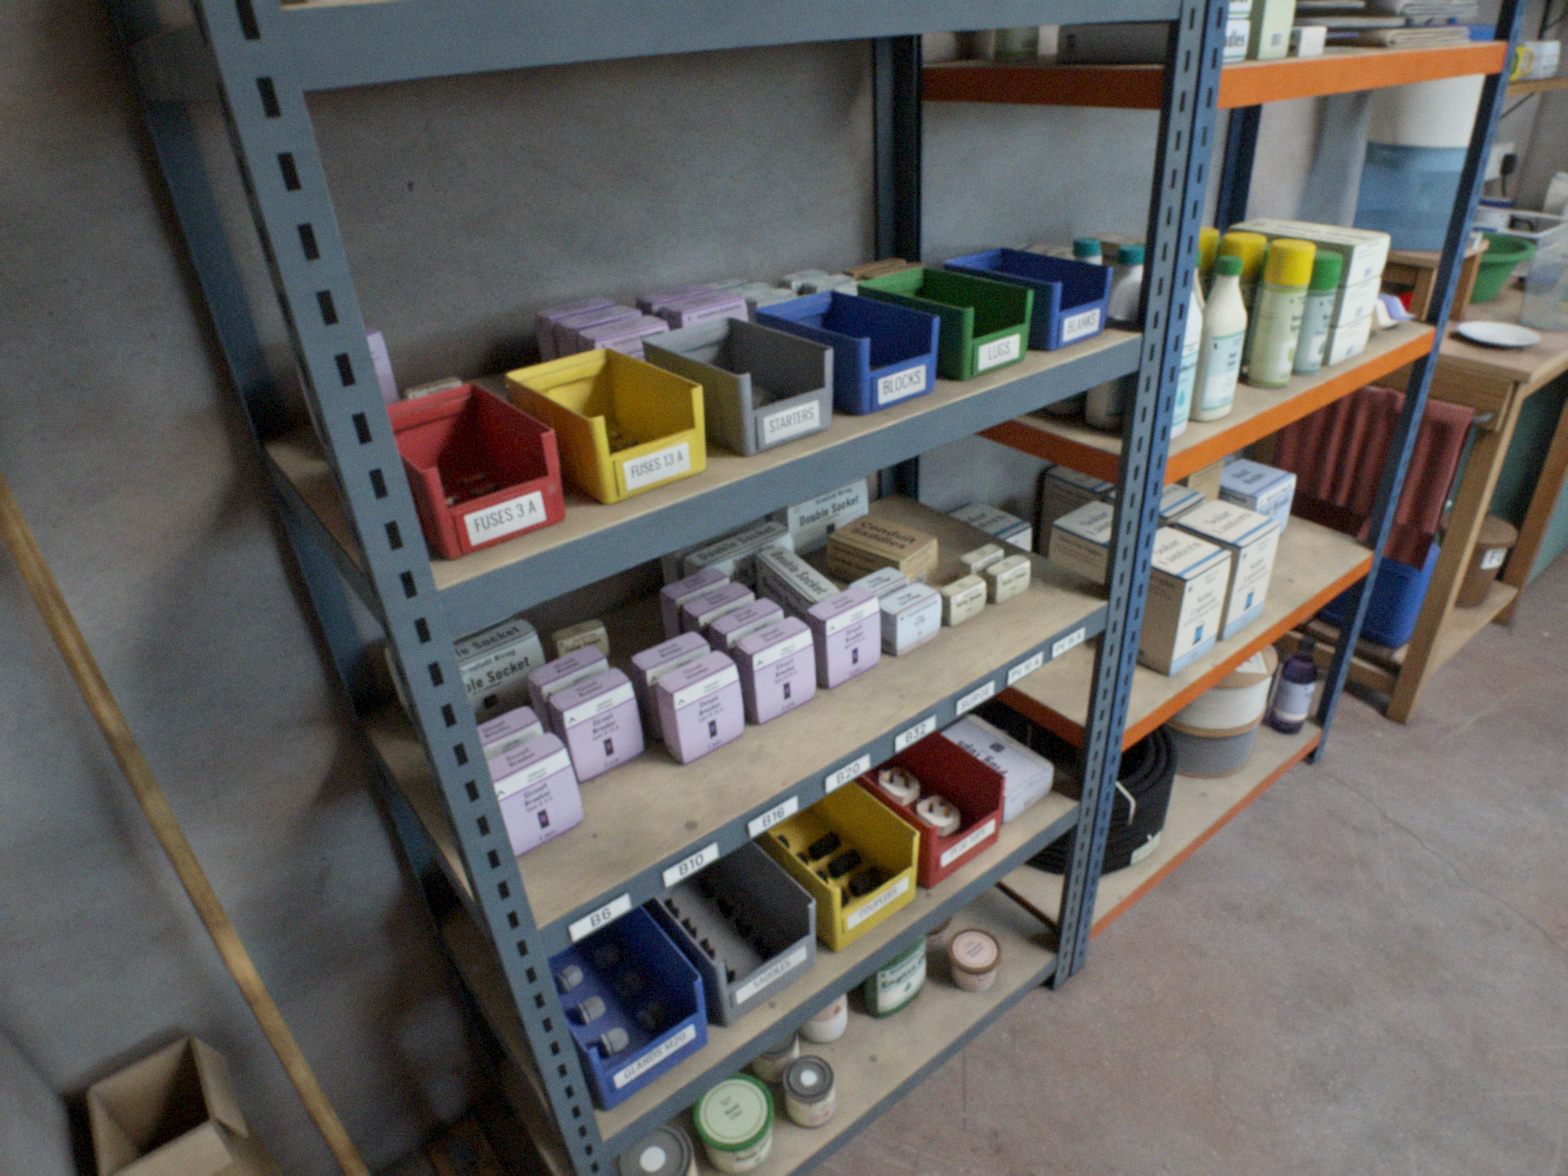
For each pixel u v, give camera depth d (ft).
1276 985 5.477
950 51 4.333
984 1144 4.817
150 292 2.844
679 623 3.824
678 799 3.267
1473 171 4.991
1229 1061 5.101
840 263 4.425
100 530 3.002
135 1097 3.668
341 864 4.029
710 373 2.711
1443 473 6.179
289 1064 3.402
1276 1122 4.792
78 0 2.467
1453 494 8.503
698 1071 3.659
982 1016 5.092
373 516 2.040
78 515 2.947
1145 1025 5.327
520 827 3.028
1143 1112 4.898
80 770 3.238
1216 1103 4.907
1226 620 5.285
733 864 4.377
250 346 3.050
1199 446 4.129
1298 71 3.522
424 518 2.325
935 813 4.646
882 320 3.199
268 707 3.571
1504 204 8.213
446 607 2.239
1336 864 6.212
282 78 1.631
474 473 2.743
